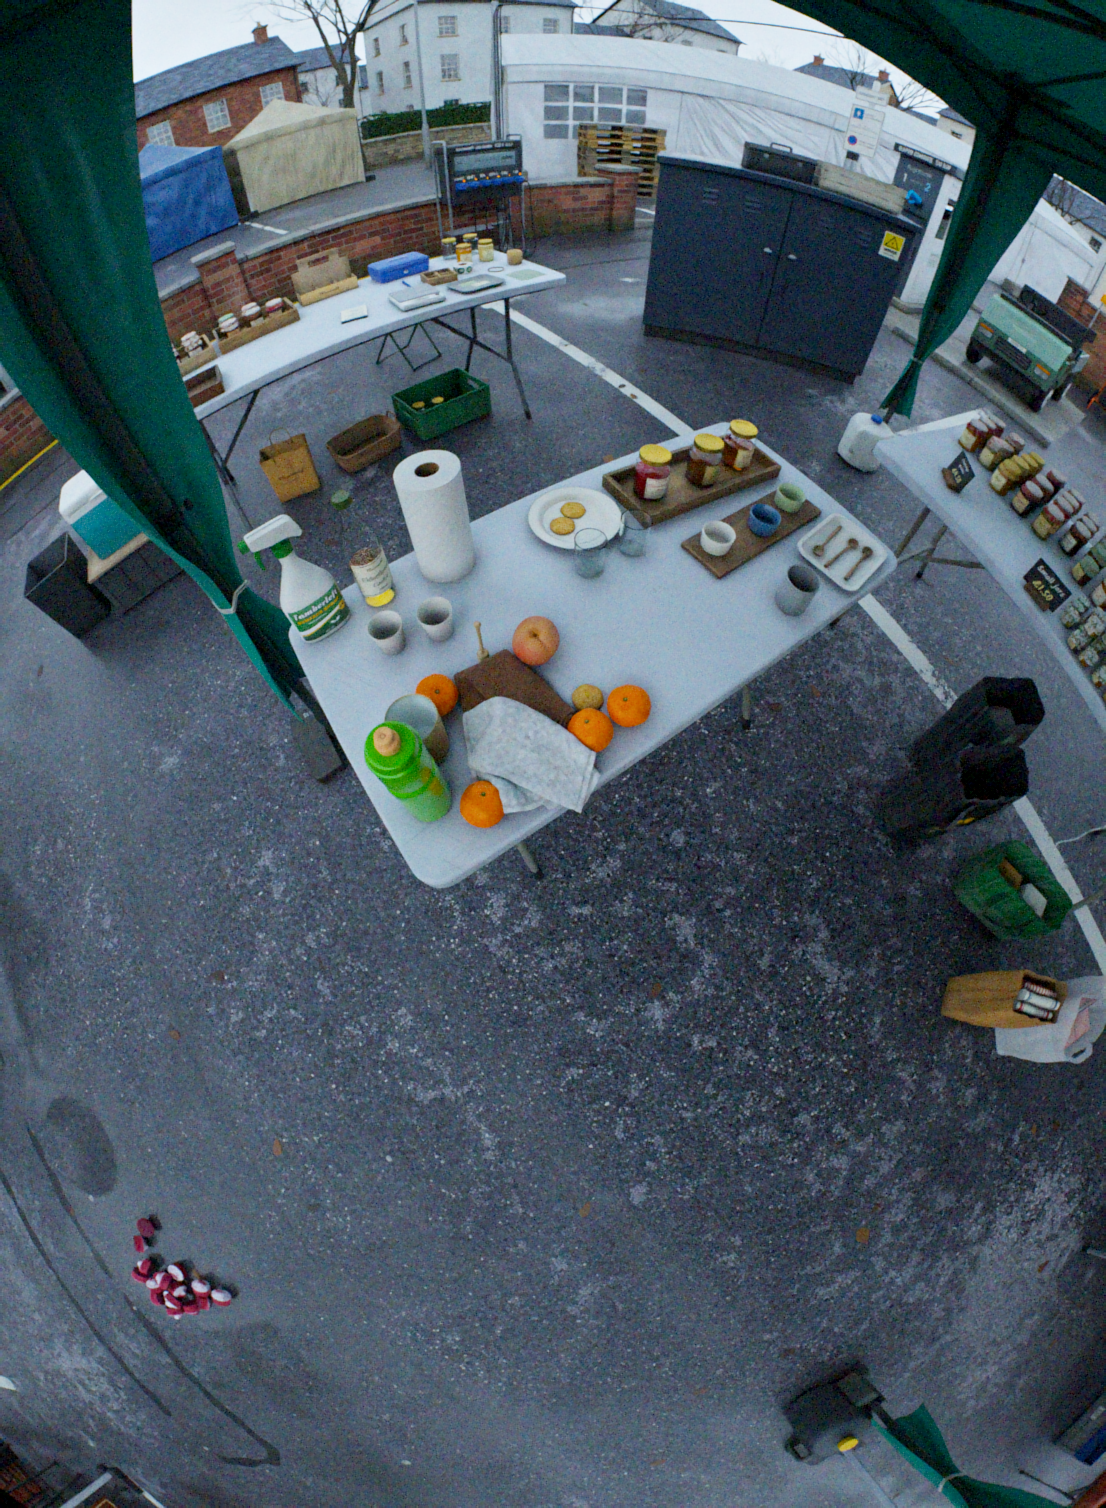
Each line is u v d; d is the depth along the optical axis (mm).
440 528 831
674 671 890
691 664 896
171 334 2767
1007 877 1283
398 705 756
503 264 1775
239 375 1390
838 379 2722
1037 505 1155
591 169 4908
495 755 781
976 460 1270
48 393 385
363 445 2251
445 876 747
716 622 934
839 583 965
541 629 830
